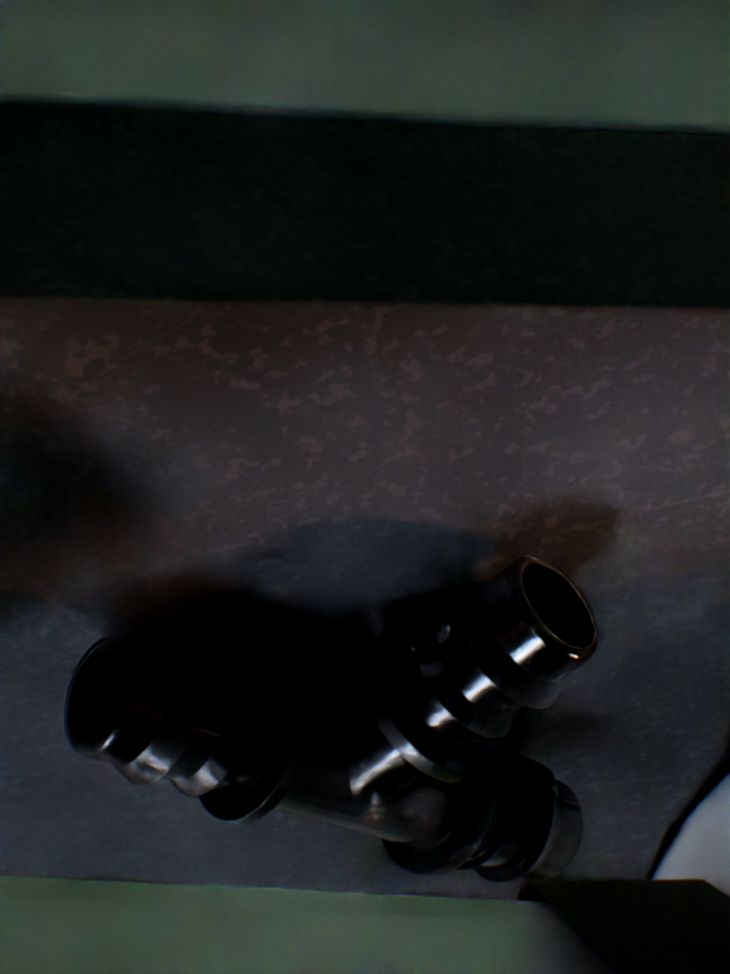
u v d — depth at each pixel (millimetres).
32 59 169
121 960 94
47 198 150
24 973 92
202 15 181
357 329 150
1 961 93
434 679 173
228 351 149
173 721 167
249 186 157
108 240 148
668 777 227
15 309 141
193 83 171
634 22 197
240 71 174
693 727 218
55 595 172
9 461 155
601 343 158
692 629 199
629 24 197
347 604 182
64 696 186
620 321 156
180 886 106
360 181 161
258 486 164
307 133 165
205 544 170
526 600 168
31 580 169
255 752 174
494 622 170
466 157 167
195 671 170
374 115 174
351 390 156
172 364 149
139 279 145
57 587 171
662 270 160
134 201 152
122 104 167
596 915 99
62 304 142
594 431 167
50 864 214
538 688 171
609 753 219
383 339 152
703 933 96
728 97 189
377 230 156
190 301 144
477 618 171
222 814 179
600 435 168
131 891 104
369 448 163
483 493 172
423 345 153
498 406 162
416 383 157
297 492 166
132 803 206
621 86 186
